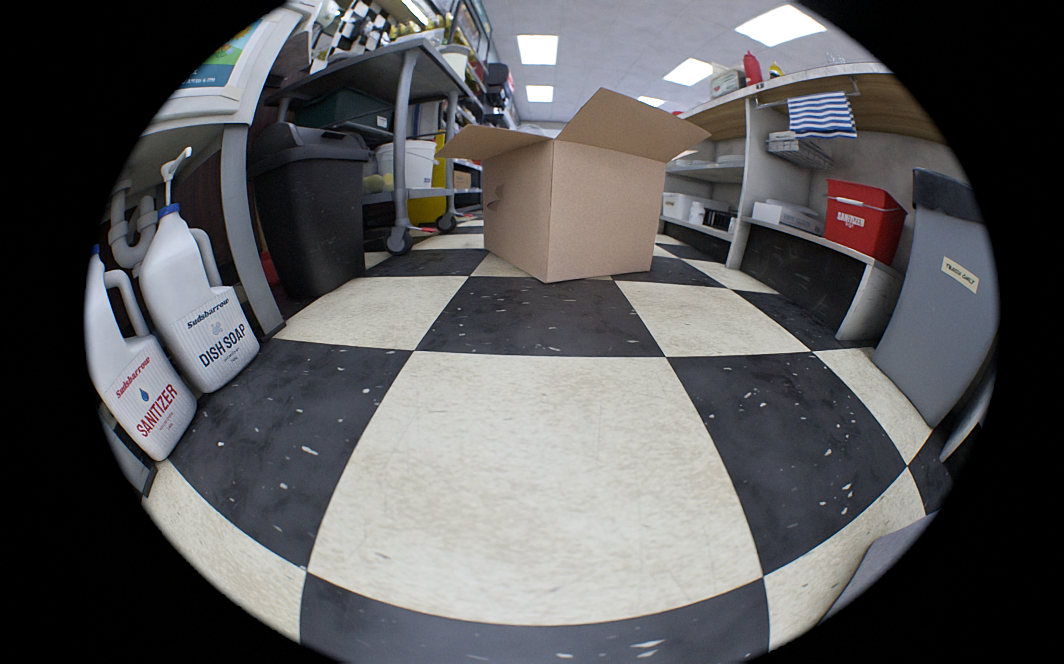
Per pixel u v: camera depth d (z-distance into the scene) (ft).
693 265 2.558
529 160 1.539
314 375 0.832
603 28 4.841
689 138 1.305
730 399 0.810
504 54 7.820
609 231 1.794
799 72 0.562
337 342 1.055
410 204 3.962
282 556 0.185
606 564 0.343
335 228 1.506
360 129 2.131
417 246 2.924
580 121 1.109
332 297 1.530
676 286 1.889
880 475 0.284
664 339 1.190
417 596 0.228
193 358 0.481
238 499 0.266
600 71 9.684
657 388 0.884
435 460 0.594
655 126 1.180
